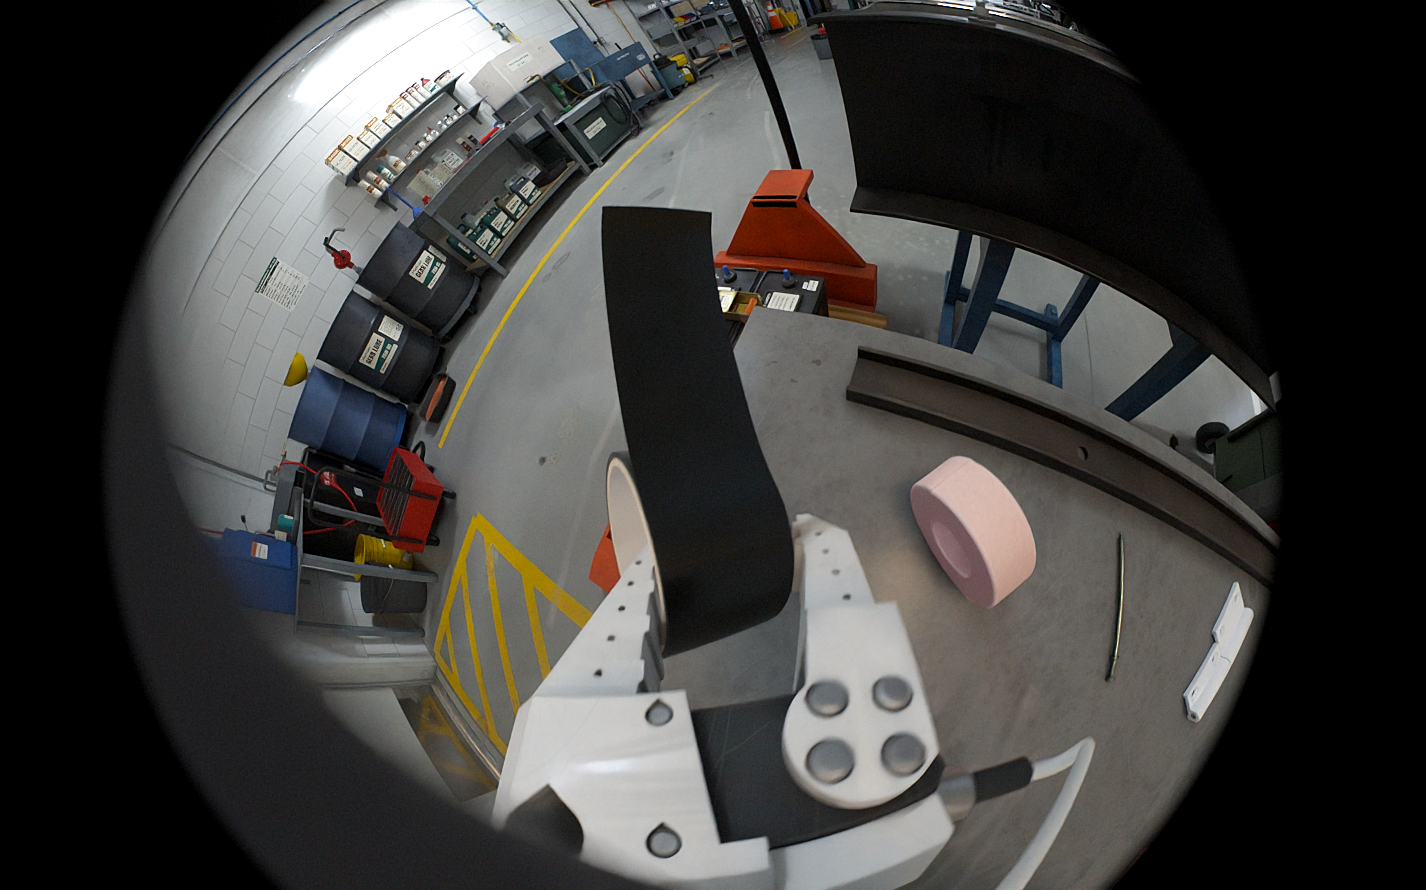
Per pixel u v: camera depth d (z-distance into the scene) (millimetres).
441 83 1159
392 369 1868
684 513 83
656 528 79
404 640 1416
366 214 1473
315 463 1510
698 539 81
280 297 1150
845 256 820
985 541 96
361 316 1539
